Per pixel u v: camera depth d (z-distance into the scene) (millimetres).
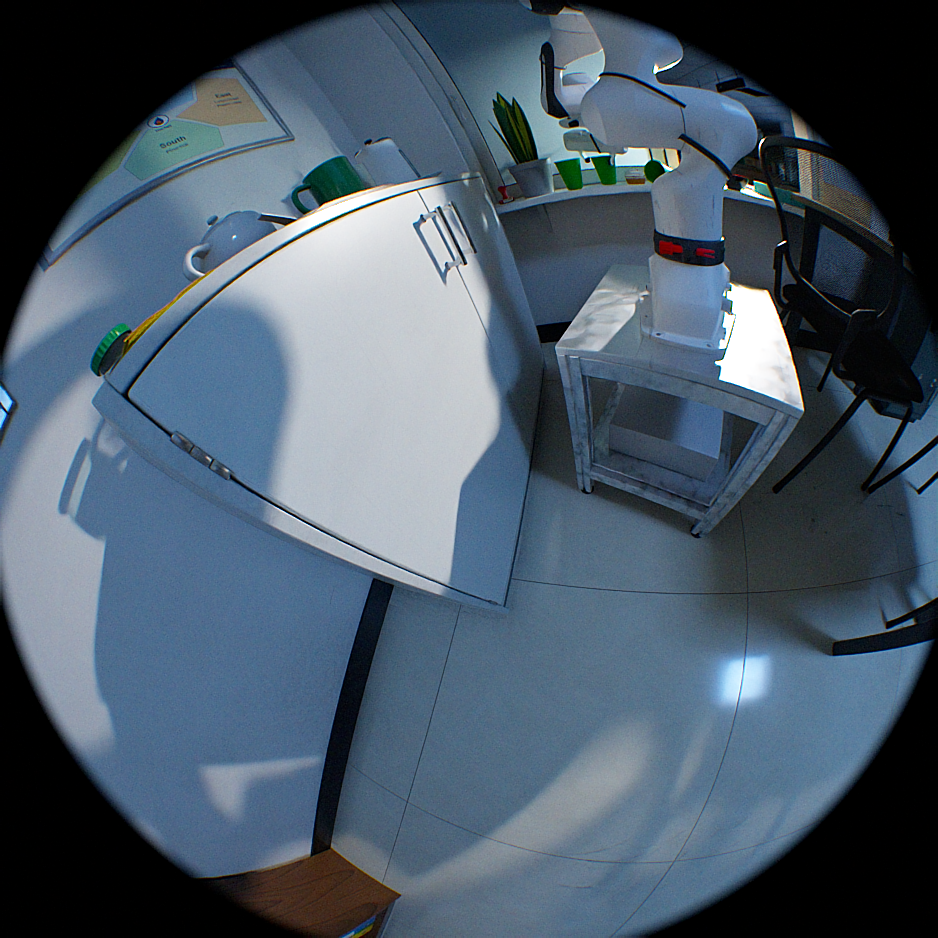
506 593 706
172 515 306
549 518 787
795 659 281
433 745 544
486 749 502
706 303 244
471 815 387
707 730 322
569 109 231
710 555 541
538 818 340
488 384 536
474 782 451
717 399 280
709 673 400
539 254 853
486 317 524
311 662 557
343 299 215
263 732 372
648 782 308
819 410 493
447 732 557
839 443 409
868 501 275
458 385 426
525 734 498
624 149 325
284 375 175
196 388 114
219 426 133
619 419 573
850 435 381
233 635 387
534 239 801
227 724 300
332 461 225
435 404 370
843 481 367
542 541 760
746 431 631
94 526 157
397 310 286
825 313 224
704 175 122
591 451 624
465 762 493
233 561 418
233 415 142
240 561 432
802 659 267
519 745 485
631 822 248
